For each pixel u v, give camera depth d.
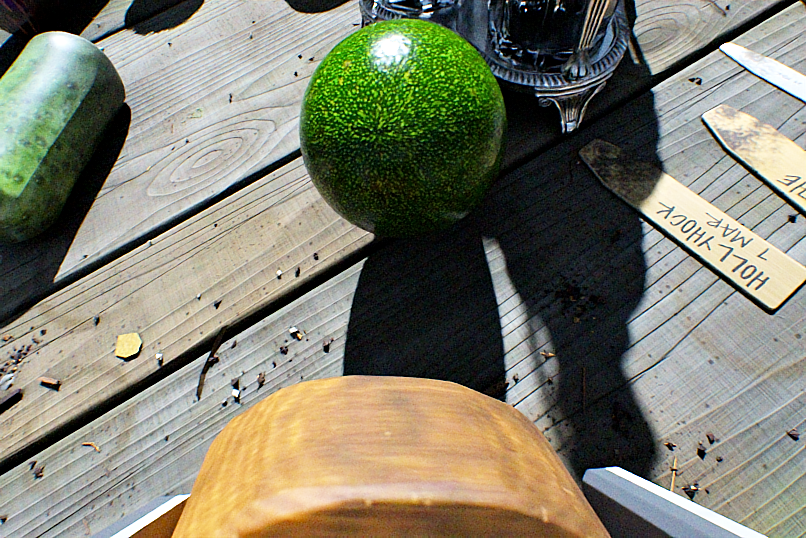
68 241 0.210
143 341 0.176
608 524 0.071
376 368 0.155
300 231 0.190
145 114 0.249
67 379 0.173
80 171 0.219
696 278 0.153
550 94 0.174
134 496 0.147
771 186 0.164
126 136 0.242
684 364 0.140
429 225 0.112
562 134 0.190
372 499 0.052
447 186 0.099
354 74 0.091
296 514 0.050
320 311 0.170
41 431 0.164
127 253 0.201
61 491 0.151
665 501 0.062
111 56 0.285
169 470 0.149
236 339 0.170
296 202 0.198
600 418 0.136
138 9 0.310
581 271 0.161
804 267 0.146
